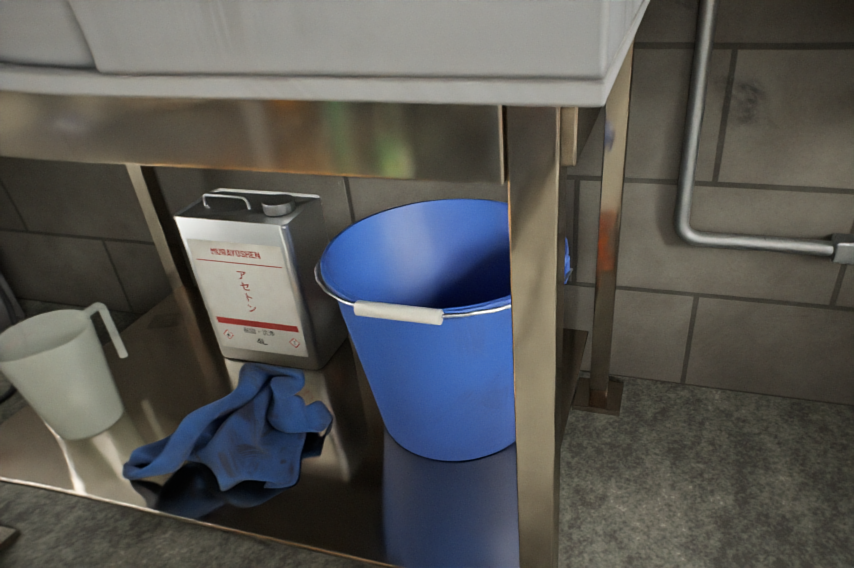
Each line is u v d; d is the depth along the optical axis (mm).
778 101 872
